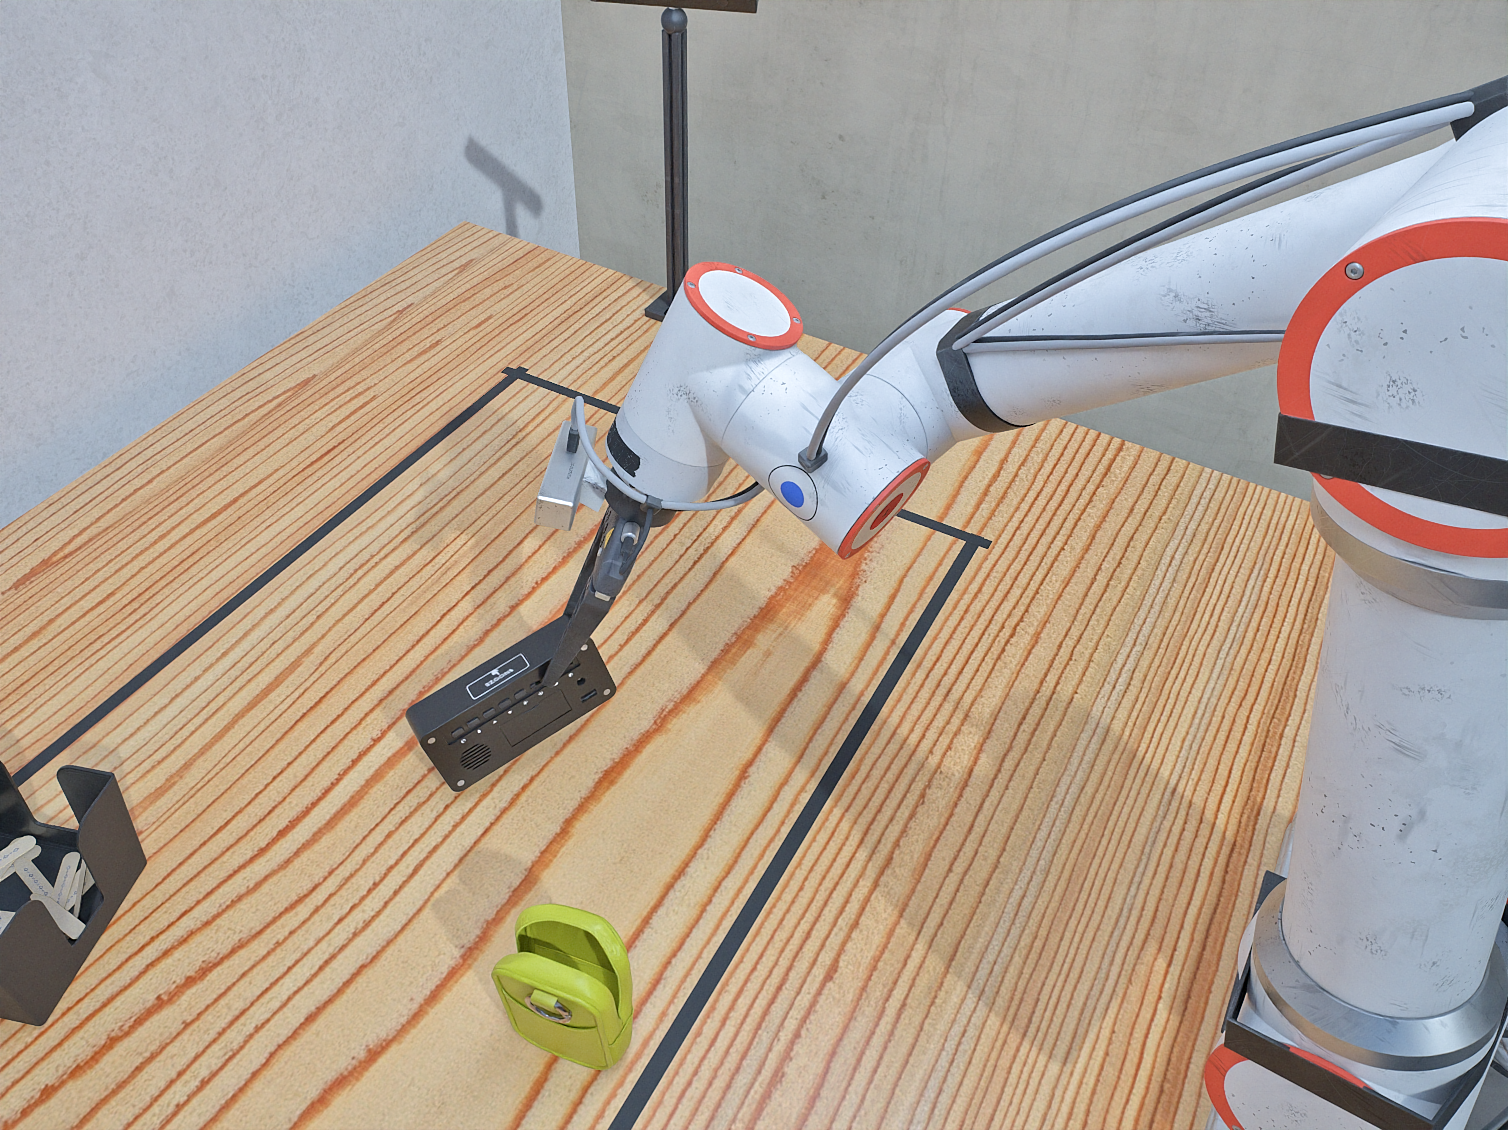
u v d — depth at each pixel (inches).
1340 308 15.52
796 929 35.57
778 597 45.21
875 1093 32.25
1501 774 18.88
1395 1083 22.93
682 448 30.35
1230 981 34.89
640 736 40.39
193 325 53.83
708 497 49.08
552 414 52.59
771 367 28.64
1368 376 15.74
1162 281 24.55
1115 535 48.33
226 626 43.20
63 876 35.64
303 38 53.77
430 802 38.24
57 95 44.56
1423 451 15.77
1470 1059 22.76
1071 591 45.99
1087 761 40.31
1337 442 16.48
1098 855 37.74
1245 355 24.04
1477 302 14.41
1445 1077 22.83
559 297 59.21
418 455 50.30
